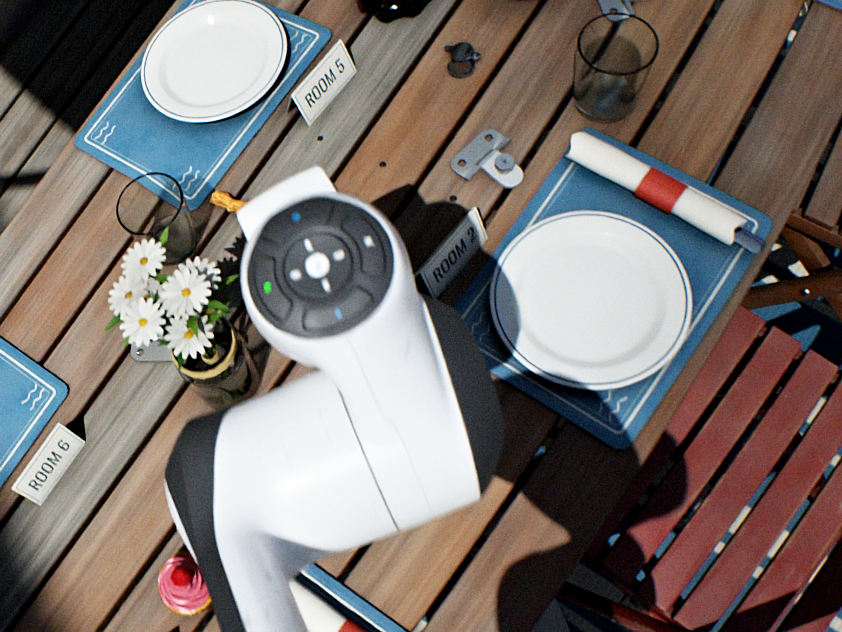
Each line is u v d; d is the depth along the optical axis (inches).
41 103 59.17
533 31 34.47
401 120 35.80
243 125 38.59
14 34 63.28
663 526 37.29
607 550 40.13
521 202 32.78
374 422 15.30
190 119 38.90
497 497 30.30
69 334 39.40
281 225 15.12
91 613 35.28
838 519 34.19
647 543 37.39
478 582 29.78
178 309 26.45
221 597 14.90
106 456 36.97
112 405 37.53
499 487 30.36
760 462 36.21
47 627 35.87
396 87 36.56
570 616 52.82
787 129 29.21
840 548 33.86
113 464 36.74
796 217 38.62
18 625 36.42
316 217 14.81
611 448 29.15
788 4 30.23
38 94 59.52
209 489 16.64
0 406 39.56
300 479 16.06
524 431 30.52
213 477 16.70
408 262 15.13
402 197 34.87
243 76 38.98
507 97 34.18
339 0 38.66
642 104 31.79
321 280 14.64
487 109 34.39
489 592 29.54
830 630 46.31
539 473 29.93
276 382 35.09
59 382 38.68
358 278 14.35
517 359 30.46
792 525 48.75
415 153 35.14
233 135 38.65
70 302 39.85
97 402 37.86
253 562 15.19
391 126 35.91
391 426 15.24
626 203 30.92
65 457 37.18
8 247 42.20
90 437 37.52
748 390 37.19
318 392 16.51
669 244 29.90
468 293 32.52
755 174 29.35
